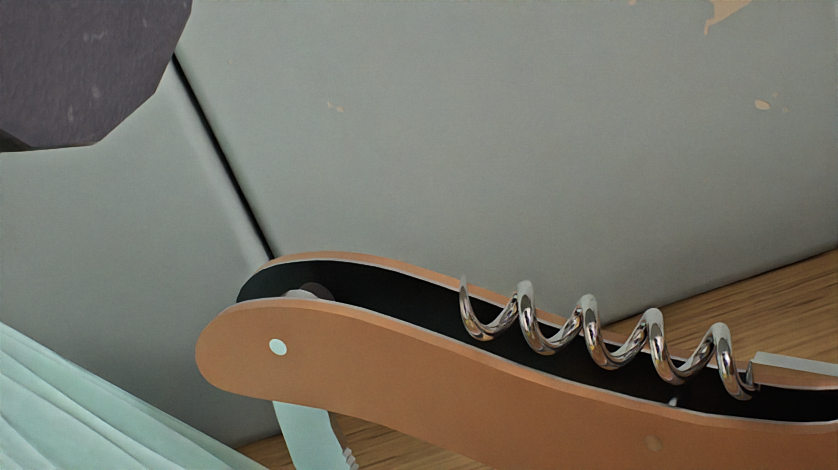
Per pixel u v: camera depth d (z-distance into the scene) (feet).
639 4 1.036
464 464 1.048
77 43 0.261
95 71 0.264
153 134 1.087
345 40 1.056
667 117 1.062
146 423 0.952
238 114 1.078
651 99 1.058
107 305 1.134
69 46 0.259
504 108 1.066
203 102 1.078
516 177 1.082
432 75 1.061
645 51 1.047
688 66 1.049
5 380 0.891
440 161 1.082
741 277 1.100
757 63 1.045
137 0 0.274
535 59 1.053
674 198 1.081
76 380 0.939
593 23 1.042
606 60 1.050
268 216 1.103
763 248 1.090
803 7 1.031
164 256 1.118
